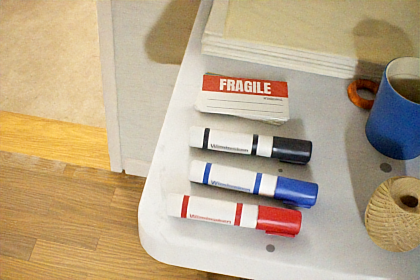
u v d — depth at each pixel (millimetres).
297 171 654
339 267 578
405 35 775
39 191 1496
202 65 756
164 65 1261
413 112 611
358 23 783
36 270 1348
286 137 686
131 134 1451
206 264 602
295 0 805
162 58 1247
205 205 588
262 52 756
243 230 599
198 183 634
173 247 587
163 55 1240
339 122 709
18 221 1432
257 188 614
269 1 799
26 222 1432
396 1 827
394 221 548
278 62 760
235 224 591
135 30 1201
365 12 801
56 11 1985
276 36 750
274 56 756
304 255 584
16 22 1934
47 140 1603
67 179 1528
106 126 1501
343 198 634
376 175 659
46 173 1535
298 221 583
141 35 1208
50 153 1575
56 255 1379
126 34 1212
